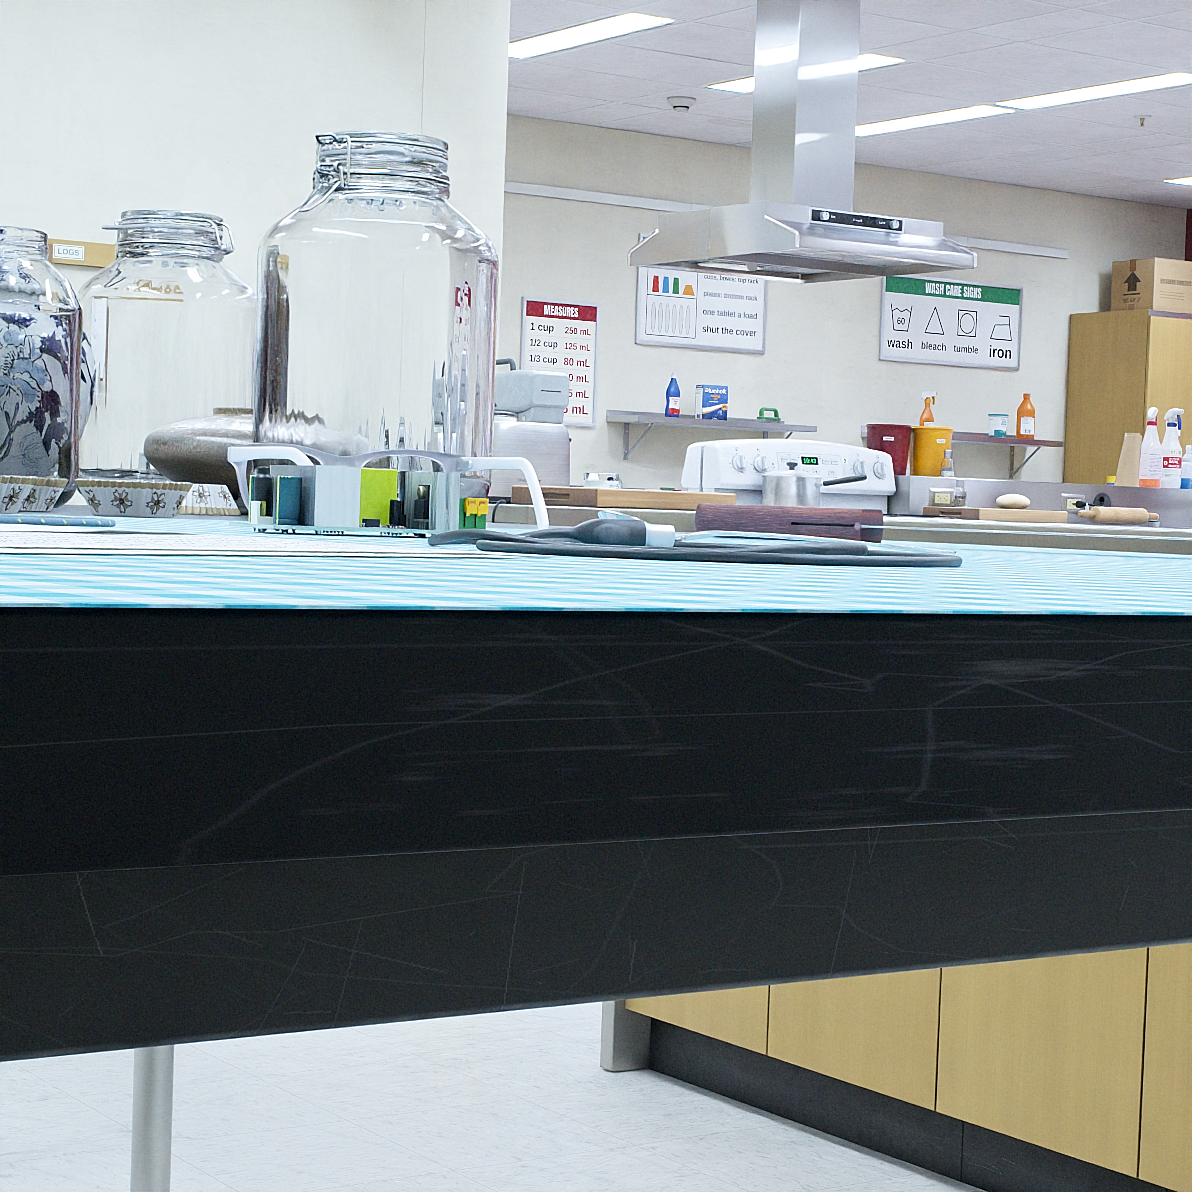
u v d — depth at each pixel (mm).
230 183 6355
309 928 445
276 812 370
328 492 1029
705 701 414
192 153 6292
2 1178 3263
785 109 8253
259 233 6408
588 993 480
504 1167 3405
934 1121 3457
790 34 8234
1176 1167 3015
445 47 6689
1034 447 13591
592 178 11874
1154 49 9464
